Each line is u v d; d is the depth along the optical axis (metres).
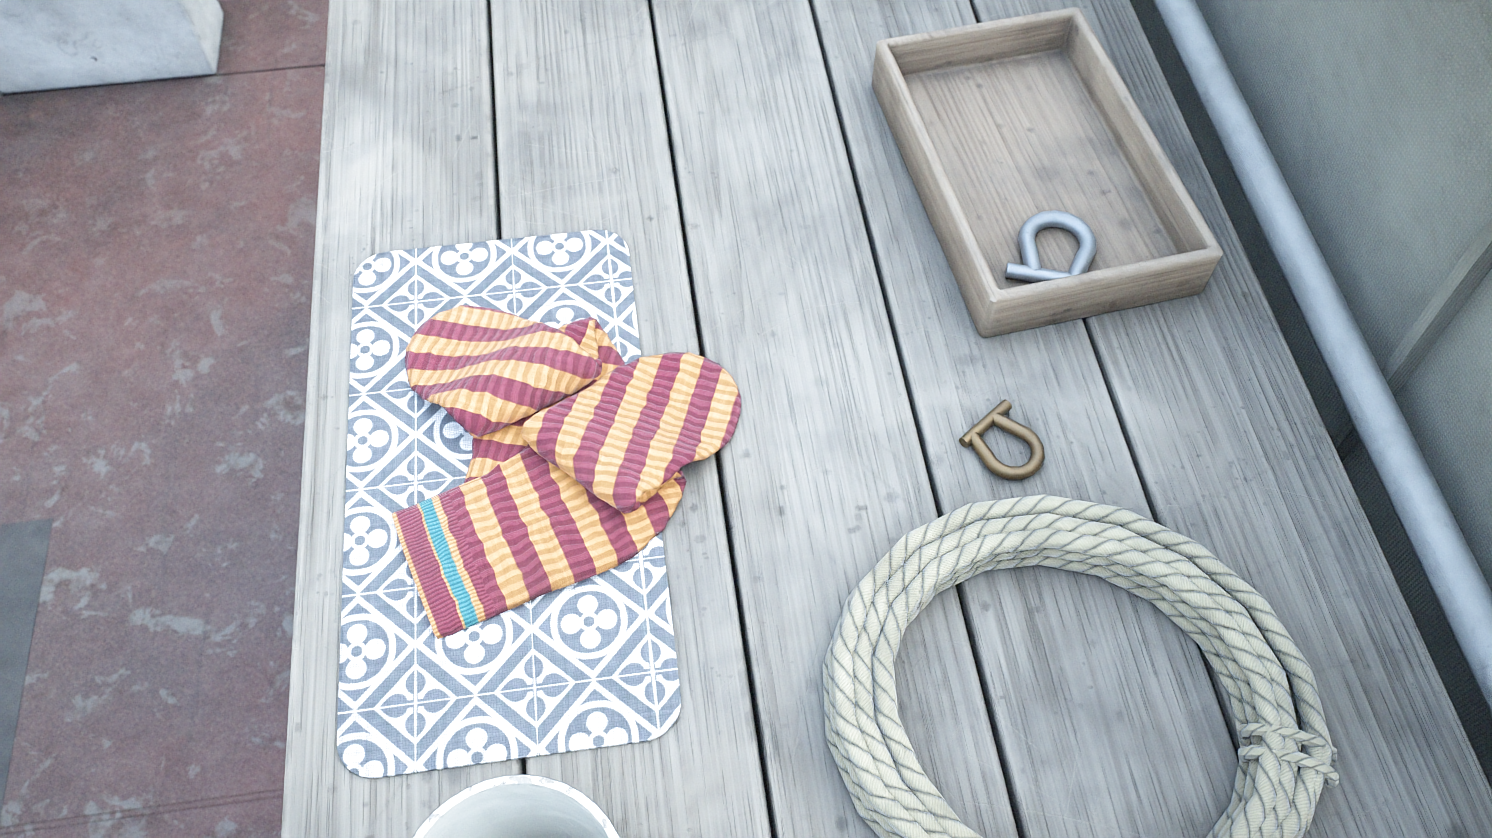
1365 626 0.560
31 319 1.611
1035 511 0.561
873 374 0.632
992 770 0.524
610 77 0.747
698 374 0.626
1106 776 0.523
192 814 1.275
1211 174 0.868
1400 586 0.699
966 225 0.640
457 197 0.695
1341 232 0.714
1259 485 0.598
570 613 0.560
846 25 0.772
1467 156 0.588
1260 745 0.507
